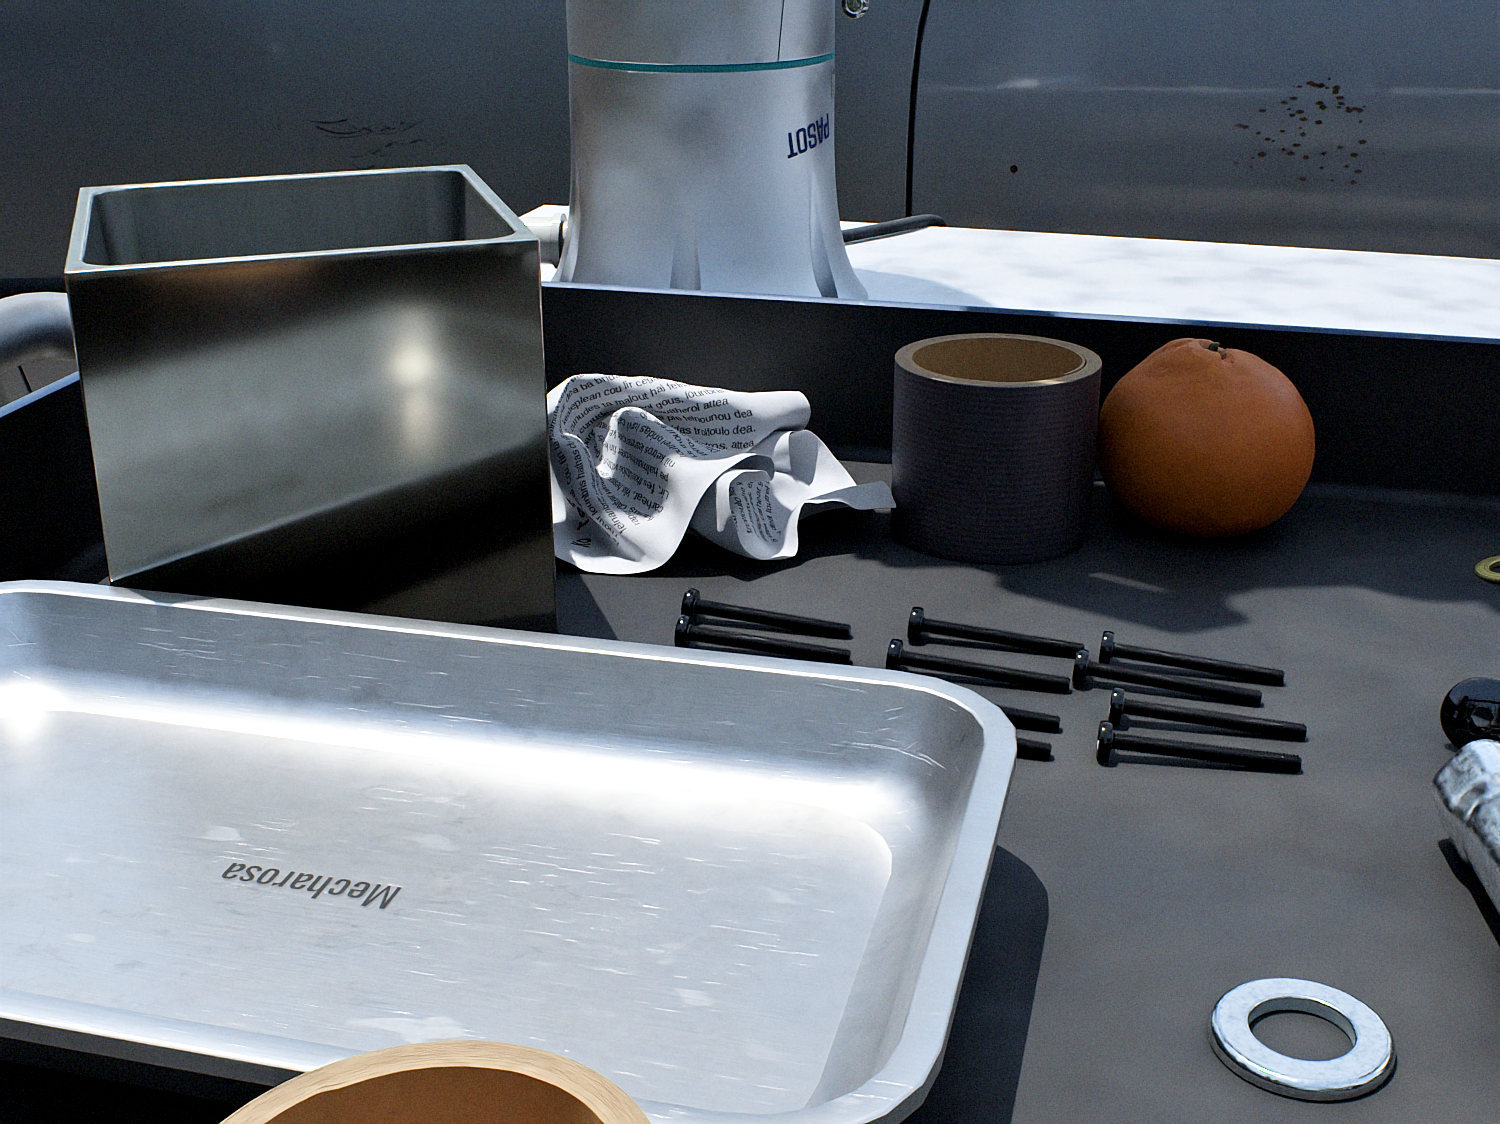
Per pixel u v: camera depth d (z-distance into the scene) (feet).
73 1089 0.927
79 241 1.293
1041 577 1.560
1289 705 1.331
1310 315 2.799
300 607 1.245
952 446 1.558
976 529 1.577
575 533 1.650
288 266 1.246
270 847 1.081
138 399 1.248
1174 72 5.118
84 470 1.590
